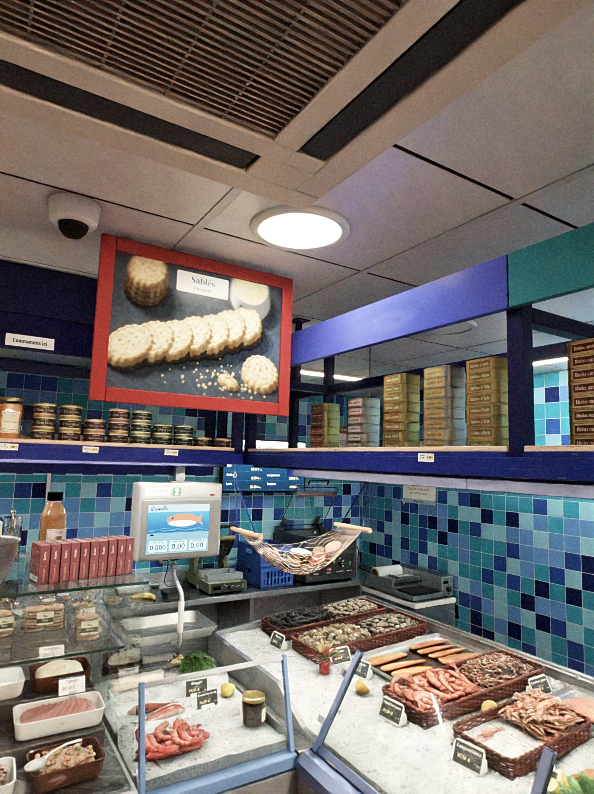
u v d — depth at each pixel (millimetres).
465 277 1266
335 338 1710
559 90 908
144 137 903
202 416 4353
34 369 2095
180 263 1626
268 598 4513
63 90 795
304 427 4877
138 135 898
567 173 1162
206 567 4262
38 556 1483
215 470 4374
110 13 663
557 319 1220
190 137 902
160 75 759
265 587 3962
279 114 837
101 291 1492
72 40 709
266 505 4599
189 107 825
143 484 2161
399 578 4106
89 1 639
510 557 3691
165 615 2388
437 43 685
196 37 691
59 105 832
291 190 1062
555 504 3443
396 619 2576
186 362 1619
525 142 1056
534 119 985
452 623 4026
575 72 866
